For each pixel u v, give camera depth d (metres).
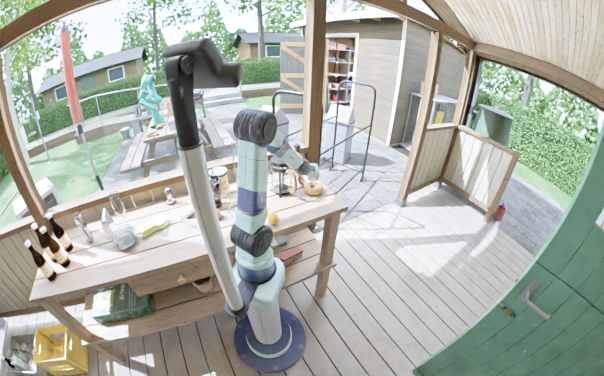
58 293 0.550
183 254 0.846
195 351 1.190
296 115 5.661
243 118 0.588
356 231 2.232
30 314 0.914
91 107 5.898
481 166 2.274
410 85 3.619
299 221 1.048
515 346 0.516
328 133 3.272
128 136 4.491
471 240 2.078
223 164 1.263
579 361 0.232
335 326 1.419
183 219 0.991
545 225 2.198
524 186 3.173
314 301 1.590
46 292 0.527
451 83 4.215
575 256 0.325
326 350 1.271
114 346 1.057
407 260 1.907
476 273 1.708
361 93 4.361
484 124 2.250
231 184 1.294
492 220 2.350
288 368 1.163
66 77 1.518
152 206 1.093
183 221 1.004
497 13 1.072
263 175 0.680
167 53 0.317
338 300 1.596
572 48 0.669
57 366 0.672
